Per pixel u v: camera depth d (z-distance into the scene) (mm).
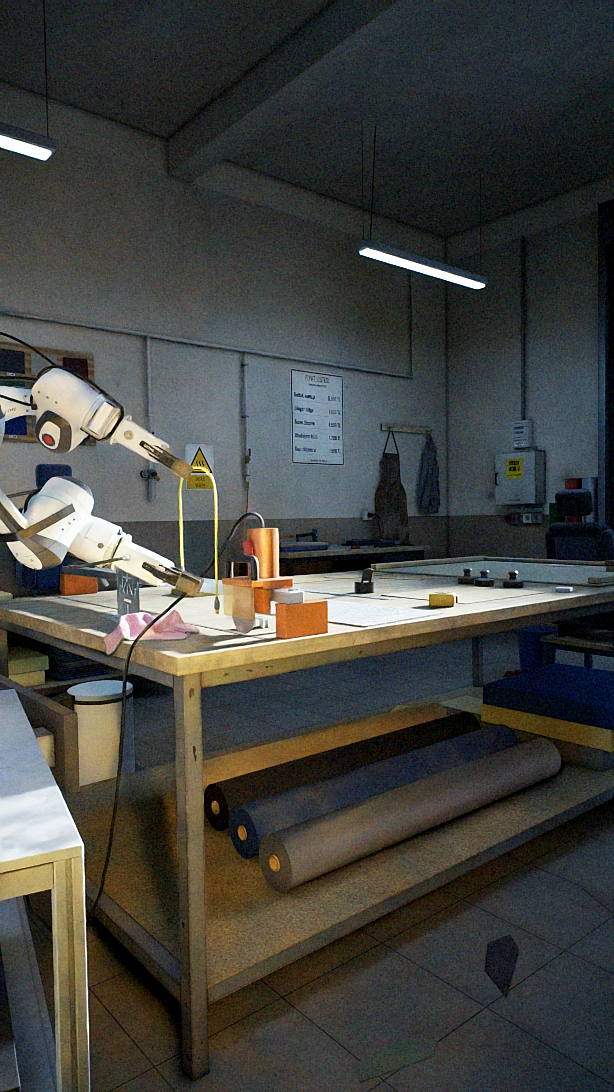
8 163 4572
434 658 5661
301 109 4900
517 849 2431
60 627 1824
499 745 2660
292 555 5176
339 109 4907
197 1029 1456
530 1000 1678
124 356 5093
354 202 6370
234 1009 1663
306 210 6103
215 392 5573
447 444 7311
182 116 4962
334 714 4114
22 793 1204
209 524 5563
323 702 4381
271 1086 1437
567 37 4198
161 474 5295
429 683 4830
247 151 5452
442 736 2766
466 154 5549
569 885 2192
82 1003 1018
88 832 2197
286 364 6002
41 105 4694
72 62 4357
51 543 1274
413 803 2088
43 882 992
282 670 1574
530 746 2515
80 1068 1020
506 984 1733
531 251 6500
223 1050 1536
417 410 7026
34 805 1153
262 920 1704
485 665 5372
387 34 3767
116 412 1522
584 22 4072
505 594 2320
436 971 1790
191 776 1435
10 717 1670
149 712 4217
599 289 5836
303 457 6134
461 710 3485
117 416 1532
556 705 2759
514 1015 1629
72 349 4857
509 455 6561
